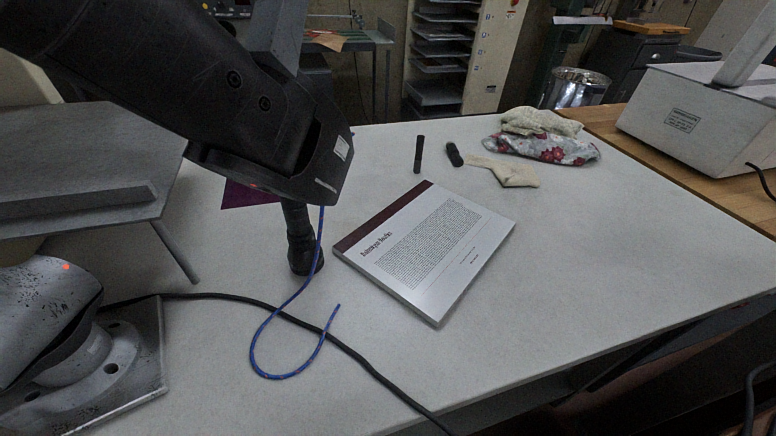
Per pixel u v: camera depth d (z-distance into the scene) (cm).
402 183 67.5
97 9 10.7
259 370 36.0
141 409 32.9
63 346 28.9
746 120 66.6
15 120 48.9
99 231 52.0
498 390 37.1
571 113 104.3
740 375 65.2
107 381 32.5
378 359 38.2
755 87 71.7
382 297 45.0
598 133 93.0
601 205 65.2
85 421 30.7
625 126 91.3
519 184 68.0
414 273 46.9
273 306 42.3
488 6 200.3
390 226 54.6
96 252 48.5
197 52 13.7
